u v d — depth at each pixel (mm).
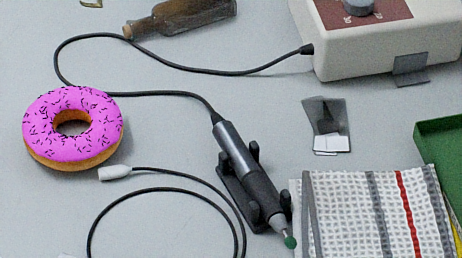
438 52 1079
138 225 919
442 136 1017
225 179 956
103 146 953
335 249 892
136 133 1006
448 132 1022
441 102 1057
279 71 1083
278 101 1049
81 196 941
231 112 1034
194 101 1044
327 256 886
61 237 904
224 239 912
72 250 893
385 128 1026
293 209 924
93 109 986
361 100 1055
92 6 1150
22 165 966
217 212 935
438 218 918
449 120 1016
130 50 1098
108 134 961
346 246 895
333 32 1023
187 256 895
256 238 914
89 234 904
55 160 941
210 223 925
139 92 1044
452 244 900
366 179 956
